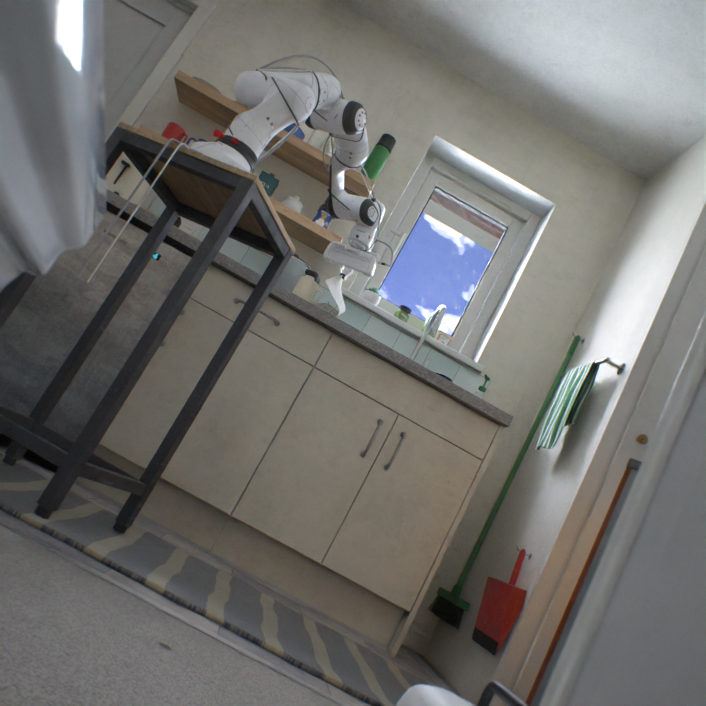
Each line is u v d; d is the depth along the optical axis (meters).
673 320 2.455
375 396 2.484
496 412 2.497
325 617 2.385
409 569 2.393
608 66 2.872
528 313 3.185
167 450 1.867
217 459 2.364
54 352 2.310
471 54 3.204
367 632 2.398
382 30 3.333
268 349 2.457
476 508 2.989
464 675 2.374
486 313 3.336
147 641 1.085
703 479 0.260
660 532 0.327
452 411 2.515
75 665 0.843
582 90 3.065
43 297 2.336
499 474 3.031
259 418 2.410
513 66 3.140
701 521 0.248
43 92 0.217
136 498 1.835
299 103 1.931
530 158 3.328
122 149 1.817
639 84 2.877
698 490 0.259
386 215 3.168
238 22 3.230
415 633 2.845
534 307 3.194
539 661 2.166
